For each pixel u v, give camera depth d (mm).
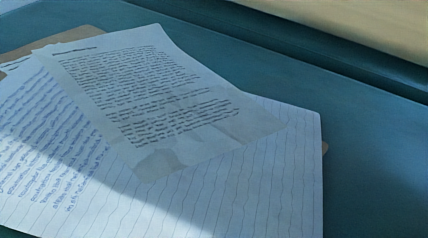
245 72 454
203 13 576
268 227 272
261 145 344
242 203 286
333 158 355
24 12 485
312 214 291
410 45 75
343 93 455
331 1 77
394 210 315
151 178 289
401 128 416
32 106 332
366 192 326
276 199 295
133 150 309
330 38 580
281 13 83
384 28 76
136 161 300
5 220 242
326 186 325
